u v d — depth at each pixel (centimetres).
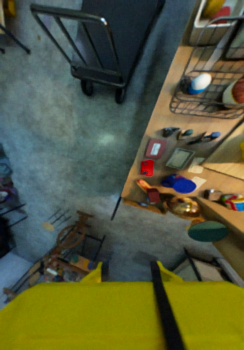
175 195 46.2
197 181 41.5
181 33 83.7
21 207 248.1
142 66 97.3
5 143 182.0
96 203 178.8
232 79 29.1
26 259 371.0
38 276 204.5
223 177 38.7
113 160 140.6
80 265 143.8
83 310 6.3
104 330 5.3
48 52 113.0
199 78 28.1
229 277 134.4
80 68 87.1
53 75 120.4
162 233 165.6
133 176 48.1
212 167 37.3
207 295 7.0
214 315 5.8
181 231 154.8
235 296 6.8
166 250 177.2
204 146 36.6
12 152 185.9
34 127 153.9
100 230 203.2
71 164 161.6
